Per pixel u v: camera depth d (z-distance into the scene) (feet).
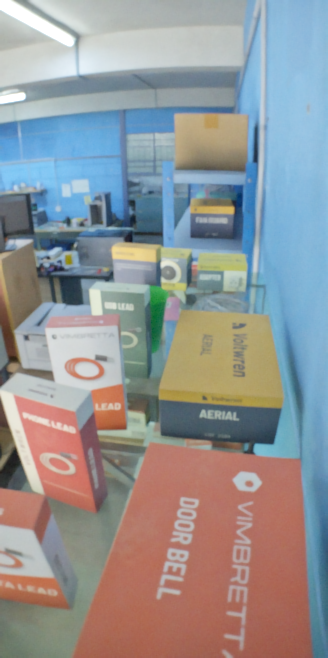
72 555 6.097
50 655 4.483
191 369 1.560
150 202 25.635
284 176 2.247
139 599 0.664
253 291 3.827
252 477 0.960
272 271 2.767
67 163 18.938
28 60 7.642
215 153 4.053
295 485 0.922
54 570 0.784
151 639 0.588
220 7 5.634
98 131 25.804
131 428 6.812
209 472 0.986
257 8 3.094
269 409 1.403
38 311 7.151
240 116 3.816
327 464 1.073
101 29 6.833
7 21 5.725
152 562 0.745
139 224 26.483
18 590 0.856
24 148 27.213
